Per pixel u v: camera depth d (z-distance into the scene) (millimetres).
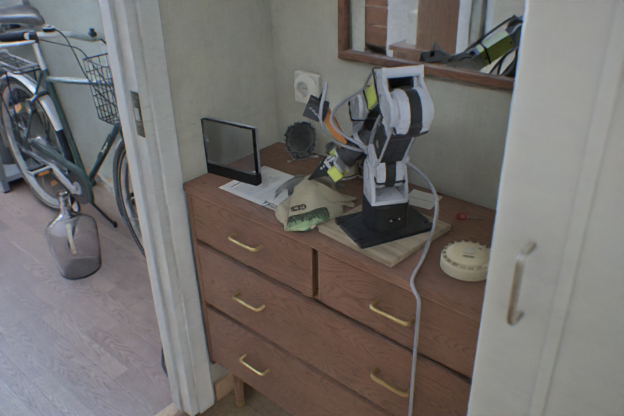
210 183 1531
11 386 2032
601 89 555
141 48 1349
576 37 556
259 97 1681
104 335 2252
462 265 1115
